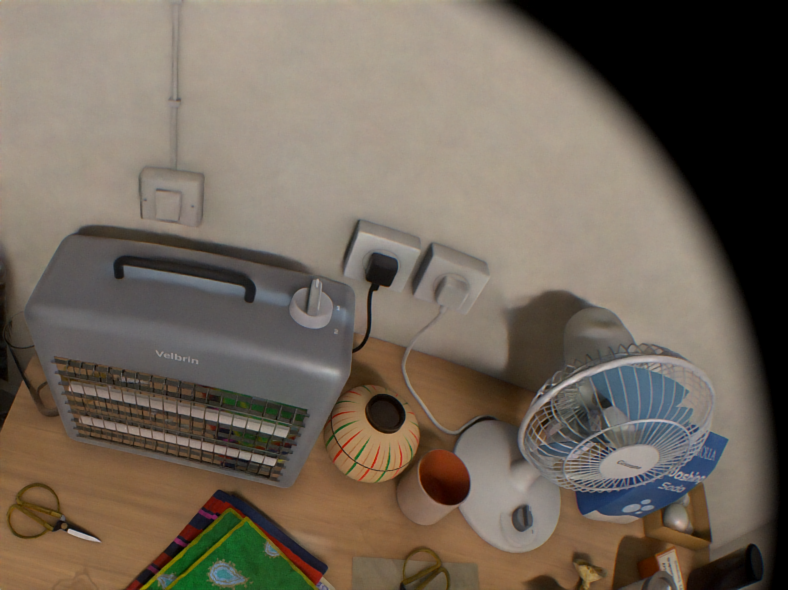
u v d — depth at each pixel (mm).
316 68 395
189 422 543
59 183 624
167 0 346
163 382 494
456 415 728
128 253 466
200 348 438
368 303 651
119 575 633
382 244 568
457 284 568
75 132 537
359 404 598
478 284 569
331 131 468
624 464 413
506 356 709
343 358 428
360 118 440
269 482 651
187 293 448
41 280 455
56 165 593
